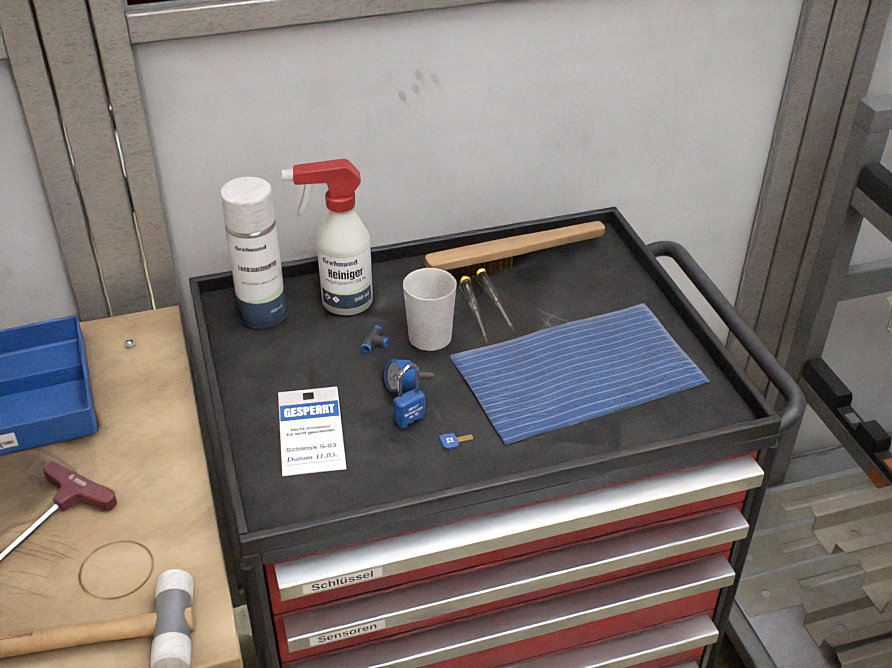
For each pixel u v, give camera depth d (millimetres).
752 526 1407
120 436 1347
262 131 1499
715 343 1401
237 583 2076
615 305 1498
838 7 1635
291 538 1160
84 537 1221
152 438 1344
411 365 1259
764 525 2082
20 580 1174
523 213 1725
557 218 1628
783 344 2095
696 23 1599
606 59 1591
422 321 1386
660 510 1335
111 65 1359
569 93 1609
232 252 1380
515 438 1291
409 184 1626
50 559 1197
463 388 1363
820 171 1836
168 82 1414
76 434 1338
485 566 1300
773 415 1299
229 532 1979
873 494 1684
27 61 1325
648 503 1260
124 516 1245
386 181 1611
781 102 1735
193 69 1413
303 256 1651
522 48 1538
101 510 1252
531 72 1567
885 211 1656
